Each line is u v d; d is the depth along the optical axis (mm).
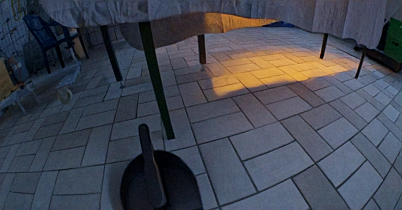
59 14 255
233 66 1159
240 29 2366
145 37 397
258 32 2158
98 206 392
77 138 653
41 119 806
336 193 344
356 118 584
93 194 426
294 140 558
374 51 1236
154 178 405
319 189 375
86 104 905
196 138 623
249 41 1729
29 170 465
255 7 399
